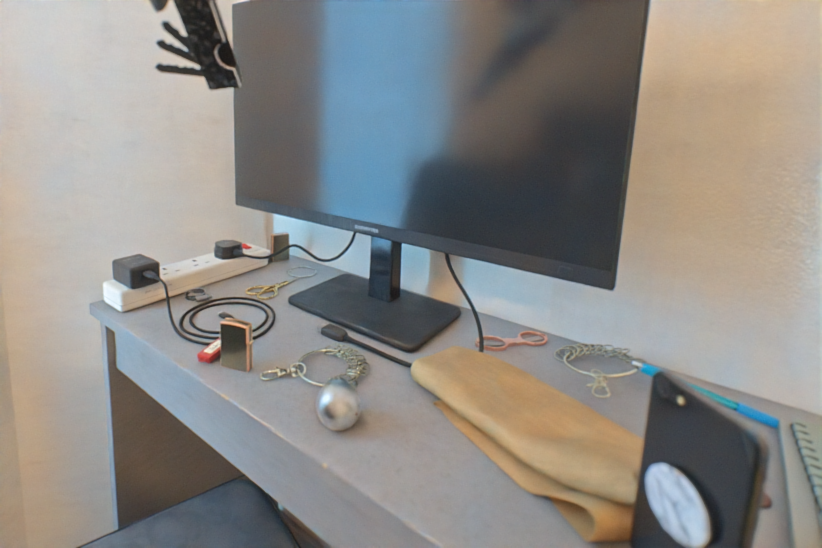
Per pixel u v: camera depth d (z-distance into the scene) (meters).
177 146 0.883
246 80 0.771
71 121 0.833
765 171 0.466
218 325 0.616
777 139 0.457
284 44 0.701
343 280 0.756
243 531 0.594
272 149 0.746
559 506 0.335
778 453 0.392
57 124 0.828
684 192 0.511
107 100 0.841
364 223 0.637
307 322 0.628
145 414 0.751
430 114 0.550
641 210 0.540
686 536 0.251
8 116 0.808
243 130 0.791
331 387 0.412
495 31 0.488
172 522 0.607
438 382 0.455
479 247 0.528
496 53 0.490
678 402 0.262
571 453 0.344
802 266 0.455
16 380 0.881
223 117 0.894
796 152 0.450
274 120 0.735
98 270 0.884
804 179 0.448
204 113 0.885
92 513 0.958
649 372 0.476
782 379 0.474
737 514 0.229
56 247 0.860
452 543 0.306
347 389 0.410
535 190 0.479
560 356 0.546
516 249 0.499
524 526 0.319
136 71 0.845
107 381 0.698
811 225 0.448
